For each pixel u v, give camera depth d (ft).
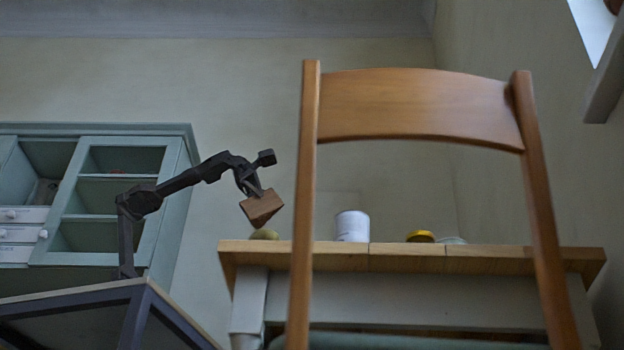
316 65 3.144
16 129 8.799
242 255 3.742
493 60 6.688
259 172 9.507
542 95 5.004
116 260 7.291
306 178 2.777
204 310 7.963
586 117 3.746
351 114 2.957
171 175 8.152
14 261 7.403
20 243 7.591
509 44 6.039
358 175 9.390
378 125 2.885
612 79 3.506
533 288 3.707
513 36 5.899
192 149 8.983
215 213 9.007
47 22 12.213
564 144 4.491
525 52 5.495
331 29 11.817
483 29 7.202
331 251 3.687
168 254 8.012
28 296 4.394
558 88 4.631
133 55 11.577
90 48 11.767
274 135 10.031
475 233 7.523
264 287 3.708
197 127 10.223
